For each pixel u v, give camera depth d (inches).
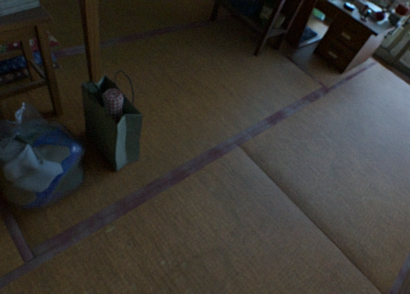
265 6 66.90
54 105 41.13
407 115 71.16
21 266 29.91
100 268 31.95
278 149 51.09
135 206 37.58
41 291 29.05
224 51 66.66
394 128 65.66
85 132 42.81
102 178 38.88
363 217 46.46
